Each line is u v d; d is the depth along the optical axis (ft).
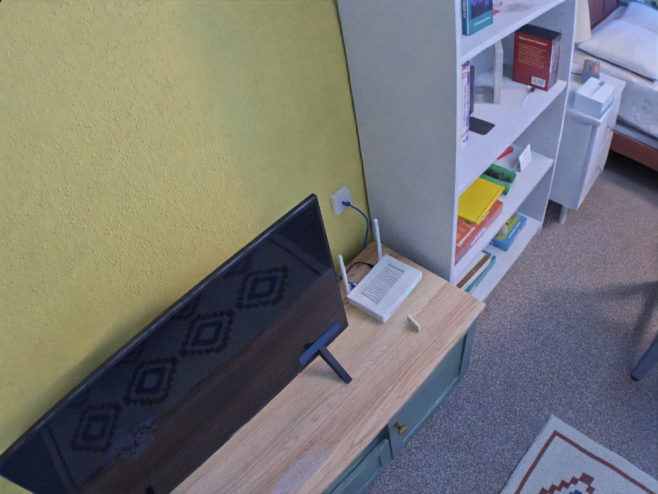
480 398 4.727
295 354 3.098
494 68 3.974
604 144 5.603
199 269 3.124
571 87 5.224
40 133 1.882
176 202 2.725
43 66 1.729
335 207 3.882
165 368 2.212
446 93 2.703
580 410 4.341
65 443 1.882
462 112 3.440
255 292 2.479
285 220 2.398
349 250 4.462
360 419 3.133
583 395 4.450
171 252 2.871
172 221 2.767
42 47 1.674
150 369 2.134
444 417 4.662
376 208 4.210
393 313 3.725
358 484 3.689
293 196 3.504
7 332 2.157
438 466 4.296
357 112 3.494
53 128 1.926
